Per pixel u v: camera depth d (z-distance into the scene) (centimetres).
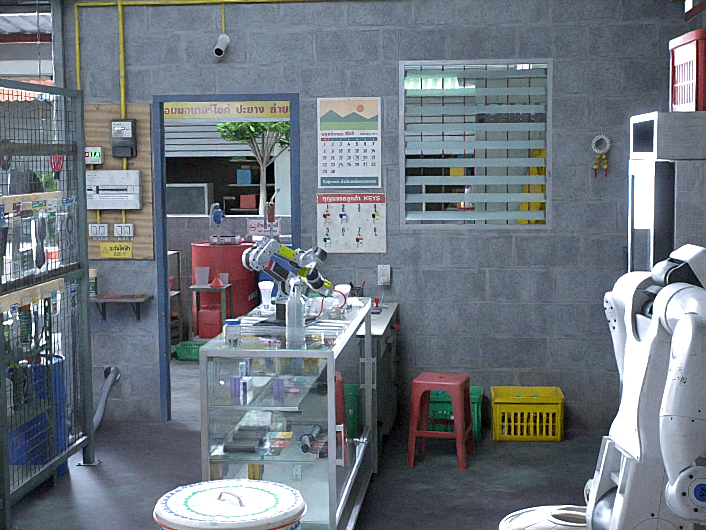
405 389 692.2
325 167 684.0
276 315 464.8
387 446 645.8
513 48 666.3
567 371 680.9
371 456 567.3
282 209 1991.2
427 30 670.6
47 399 572.4
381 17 672.7
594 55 661.7
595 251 672.3
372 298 689.2
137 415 711.9
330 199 684.9
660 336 212.0
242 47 683.2
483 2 665.5
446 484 571.0
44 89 548.2
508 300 680.5
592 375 679.5
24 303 516.3
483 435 668.8
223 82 686.4
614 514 217.6
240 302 982.6
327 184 684.7
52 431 570.3
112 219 700.3
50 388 572.1
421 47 671.8
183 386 818.2
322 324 461.4
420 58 672.5
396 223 683.2
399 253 684.7
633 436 218.6
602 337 676.9
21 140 543.4
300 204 688.6
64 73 694.1
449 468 599.8
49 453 575.4
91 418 612.1
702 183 356.9
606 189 668.1
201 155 2007.6
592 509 230.3
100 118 695.1
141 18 688.0
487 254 679.2
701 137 355.6
